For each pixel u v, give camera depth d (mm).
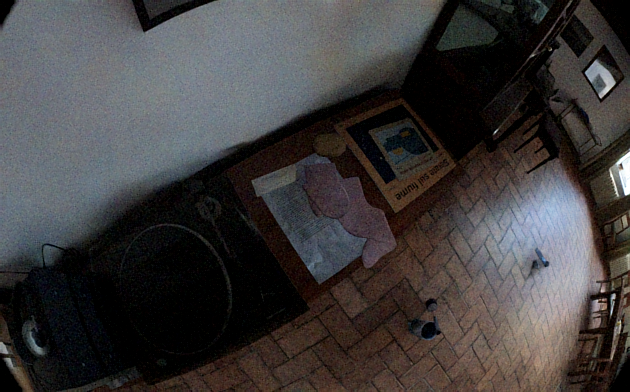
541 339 1080
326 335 1105
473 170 1603
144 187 503
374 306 1186
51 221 286
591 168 1721
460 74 652
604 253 1568
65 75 152
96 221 436
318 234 580
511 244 1408
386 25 519
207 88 406
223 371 953
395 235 600
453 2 480
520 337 1108
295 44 440
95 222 435
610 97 900
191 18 253
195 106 424
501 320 1173
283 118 669
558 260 1402
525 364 994
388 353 1083
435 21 591
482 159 1662
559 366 890
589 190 1943
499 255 1364
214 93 429
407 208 631
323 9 382
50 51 100
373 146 685
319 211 594
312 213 598
